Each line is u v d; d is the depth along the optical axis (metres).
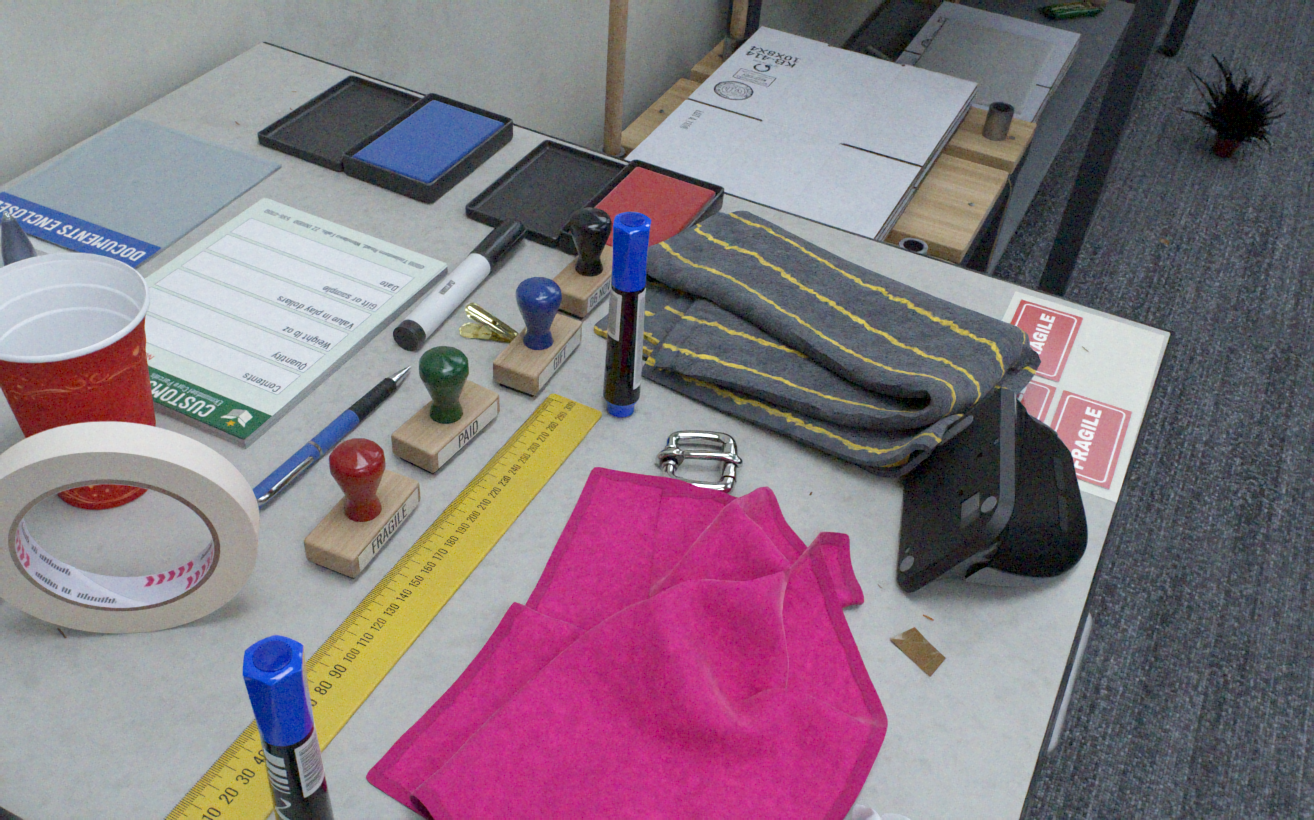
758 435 0.706
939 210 1.550
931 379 0.674
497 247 0.797
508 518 0.640
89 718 0.541
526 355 0.714
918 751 0.558
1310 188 2.711
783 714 0.549
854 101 1.654
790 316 0.741
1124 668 1.703
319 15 1.095
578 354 0.748
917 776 0.548
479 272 0.781
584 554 0.626
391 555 0.620
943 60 2.479
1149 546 1.878
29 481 0.506
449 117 0.918
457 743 0.542
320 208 0.842
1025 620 0.619
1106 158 1.799
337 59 1.138
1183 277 2.423
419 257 0.797
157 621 0.573
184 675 0.560
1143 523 1.914
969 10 2.665
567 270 0.779
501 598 0.604
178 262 0.773
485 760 0.523
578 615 0.597
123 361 0.577
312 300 0.755
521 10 1.404
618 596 0.609
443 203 0.859
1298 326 2.328
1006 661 0.599
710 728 0.535
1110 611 1.777
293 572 0.608
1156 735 1.626
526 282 0.700
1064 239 1.898
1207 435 2.078
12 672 0.555
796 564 0.609
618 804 0.519
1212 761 1.603
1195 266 2.454
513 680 0.565
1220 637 1.757
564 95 1.571
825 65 1.726
